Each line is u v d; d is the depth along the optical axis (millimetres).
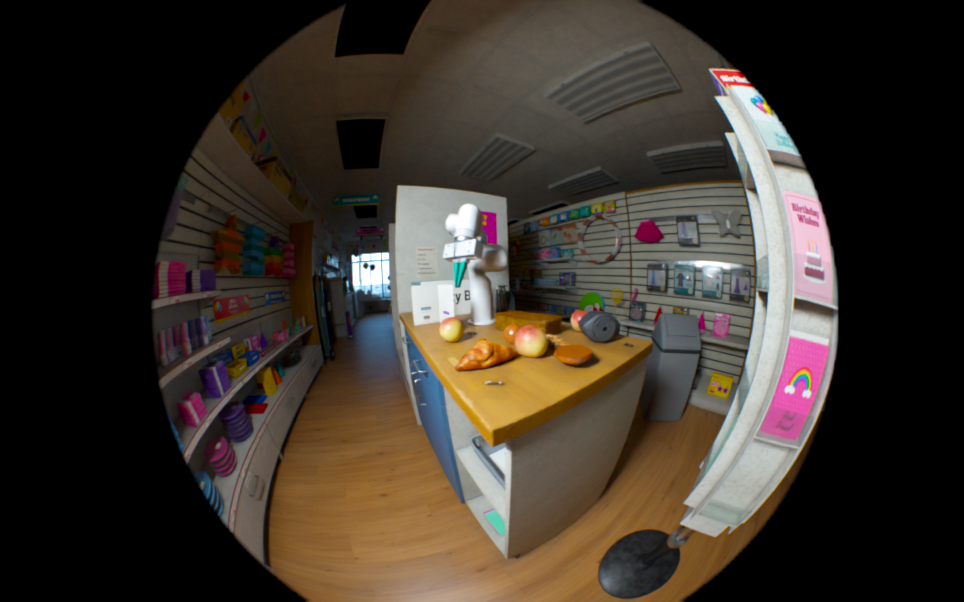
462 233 660
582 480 492
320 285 2422
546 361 486
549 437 344
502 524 585
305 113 772
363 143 1664
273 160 754
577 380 381
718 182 988
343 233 5683
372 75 732
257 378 951
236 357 685
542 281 3285
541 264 3633
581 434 408
